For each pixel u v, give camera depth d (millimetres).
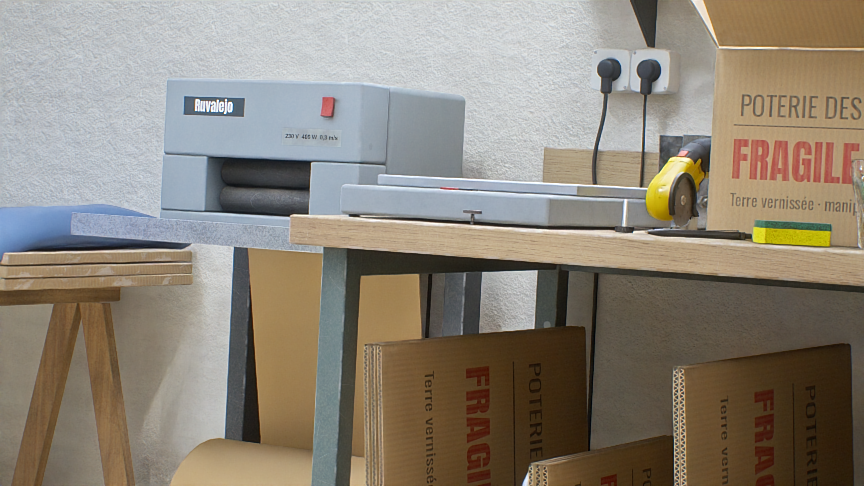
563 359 3159
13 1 3959
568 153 3298
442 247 2565
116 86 3828
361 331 3348
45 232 3334
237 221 3170
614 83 3254
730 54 2518
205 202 3205
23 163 3946
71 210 3412
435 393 2807
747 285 3182
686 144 2993
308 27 3605
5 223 3276
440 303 3467
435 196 2640
